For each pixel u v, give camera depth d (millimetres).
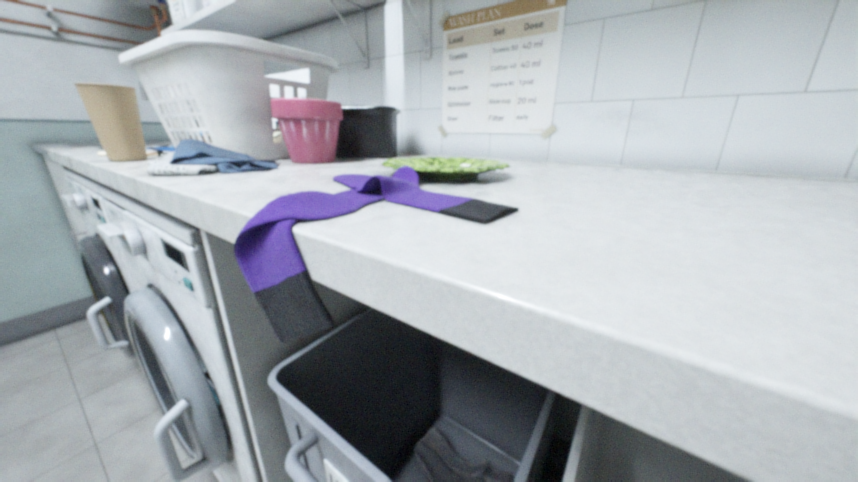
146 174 465
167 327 571
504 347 133
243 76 606
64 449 957
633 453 664
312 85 730
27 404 1112
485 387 866
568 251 176
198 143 517
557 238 197
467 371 892
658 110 564
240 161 507
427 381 934
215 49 569
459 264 157
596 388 113
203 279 446
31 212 1410
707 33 503
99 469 901
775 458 87
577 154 661
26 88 1338
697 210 272
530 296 127
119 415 1072
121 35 1541
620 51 574
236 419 537
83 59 1455
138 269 719
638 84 571
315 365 568
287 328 232
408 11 808
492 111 743
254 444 548
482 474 789
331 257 194
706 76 516
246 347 488
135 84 1614
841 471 80
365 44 913
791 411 83
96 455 940
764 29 467
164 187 366
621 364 106
